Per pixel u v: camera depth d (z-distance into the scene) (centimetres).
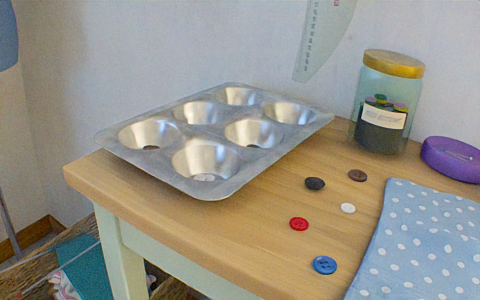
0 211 89.8
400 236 30.9
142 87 77.1
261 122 44.5
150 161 34.5
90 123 93.2
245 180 33.0
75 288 64.3
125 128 40.4
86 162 38.4
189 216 32.3
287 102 50.9
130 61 76.3
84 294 64.1
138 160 34.5
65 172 37.2
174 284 77.0
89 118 92.6
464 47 42.4
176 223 31.3
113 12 73.9
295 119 50.7
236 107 47.8
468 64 42.9
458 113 46.0
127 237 39.9
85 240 77.2
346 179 39.8
